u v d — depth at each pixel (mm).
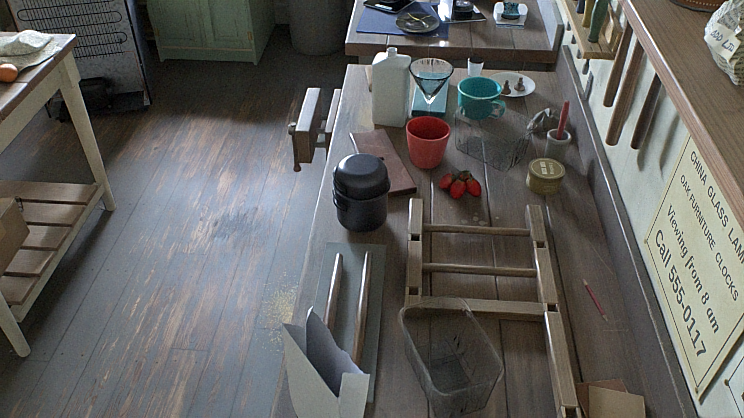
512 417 1041
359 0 2298
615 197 1332
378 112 1680
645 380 1095
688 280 993
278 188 2901
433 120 1562
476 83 1743
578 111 1638
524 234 1349
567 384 1051
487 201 1464
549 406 1056
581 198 1471
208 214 2763
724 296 879
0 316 2042
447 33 2083
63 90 2374
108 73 3190
